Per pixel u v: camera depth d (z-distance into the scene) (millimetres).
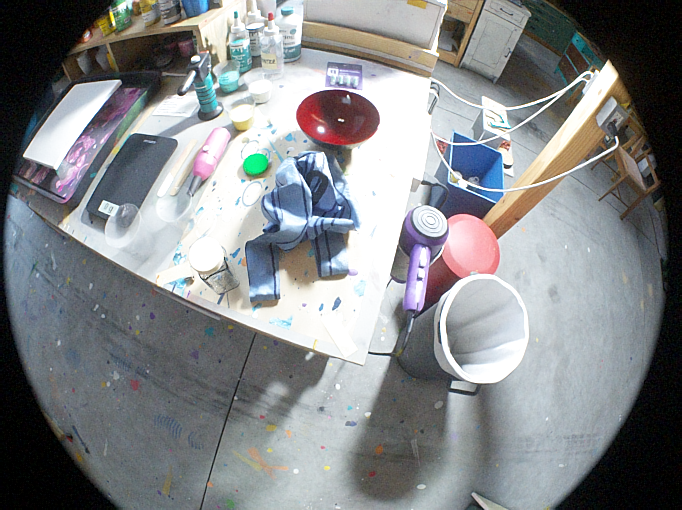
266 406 1162
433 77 2061
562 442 1111
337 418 1168
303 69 692
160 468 967
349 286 492
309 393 1200
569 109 2306
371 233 529
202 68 479
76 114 515
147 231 497
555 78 2577
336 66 704
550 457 1079
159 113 610
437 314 820
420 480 1064
